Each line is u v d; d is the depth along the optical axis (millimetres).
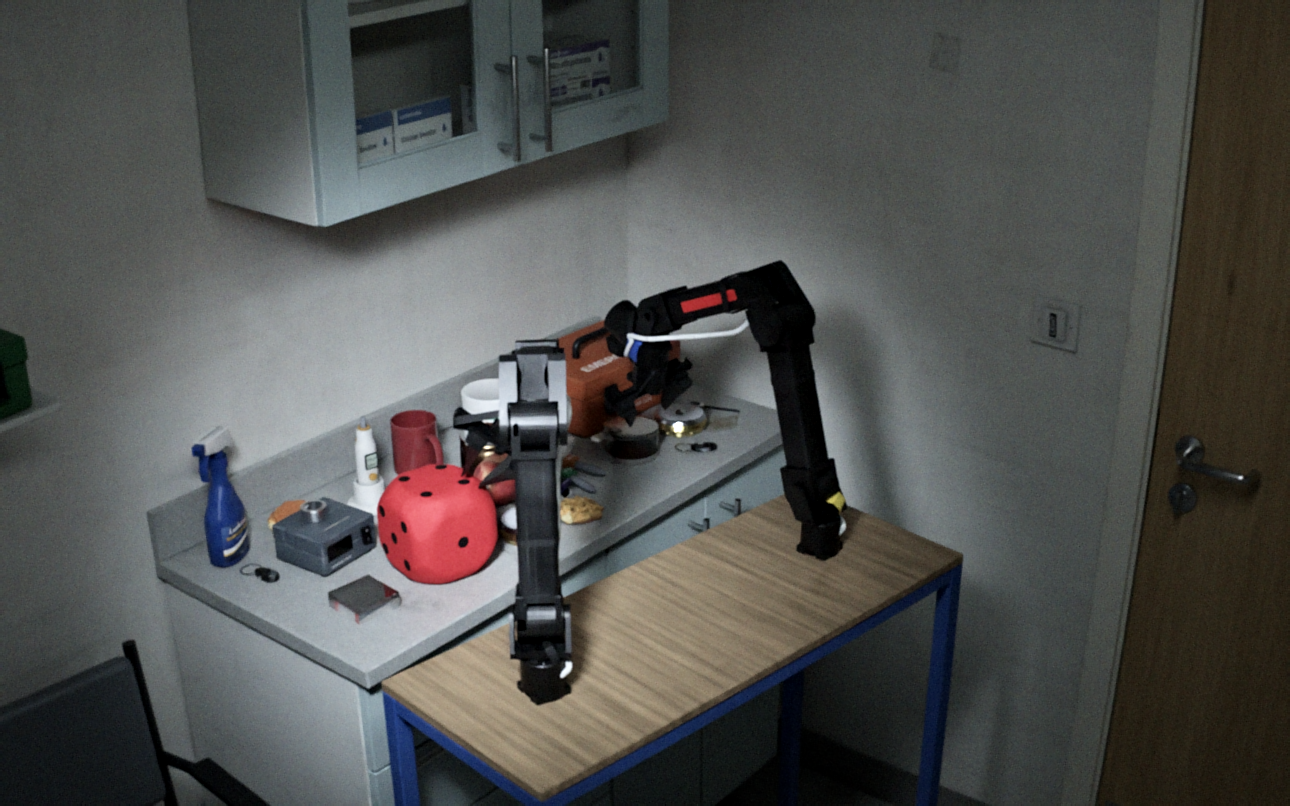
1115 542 2713
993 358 2770
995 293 2724
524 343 2197
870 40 2711
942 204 2732
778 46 2837
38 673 2334
